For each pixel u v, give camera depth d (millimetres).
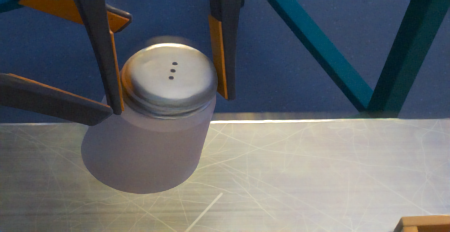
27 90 405
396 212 576
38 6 449
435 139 607
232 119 1654
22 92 405
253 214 571
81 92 1674
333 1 1814
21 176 580
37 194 573
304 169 590
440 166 596
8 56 1711
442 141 606
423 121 614
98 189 577
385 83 1338
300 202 577
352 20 1789
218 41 438
